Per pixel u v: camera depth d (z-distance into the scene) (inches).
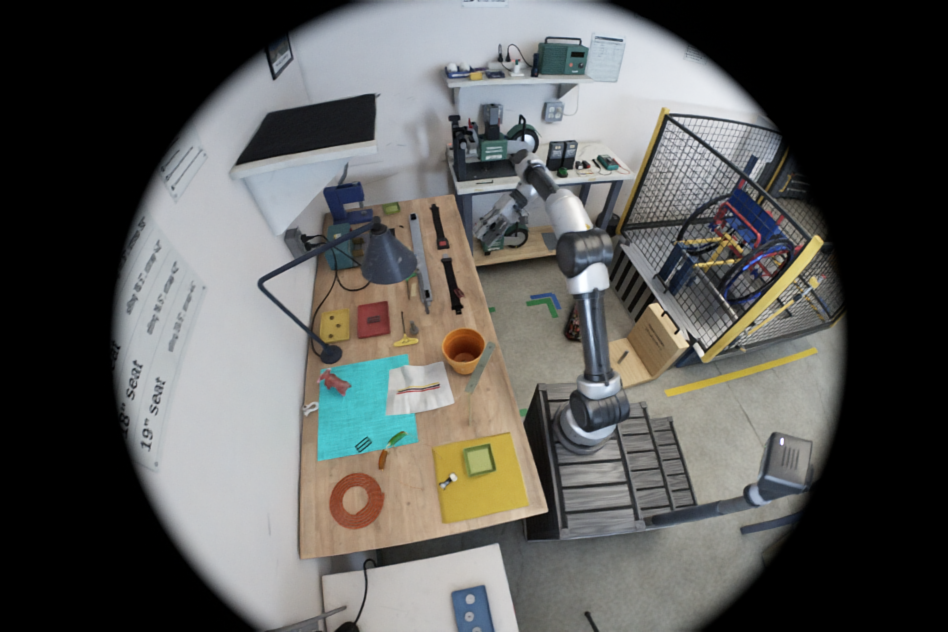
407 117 70.69
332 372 43.61
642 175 81.95
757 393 79.63
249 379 30.32
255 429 29.66
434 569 35.30
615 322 92.90
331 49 55.07
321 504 34.22
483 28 57.89
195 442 21.27
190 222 24.02
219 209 28.61
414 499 34.80
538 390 44.05
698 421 75.72
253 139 34.60
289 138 33.89
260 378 32.41
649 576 57.49
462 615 32.51
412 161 80.00
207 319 25.27
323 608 32.96
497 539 62.24
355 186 56.79
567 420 36.72
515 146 68.30
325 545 31.86
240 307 30.72
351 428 39.21
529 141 68.50
